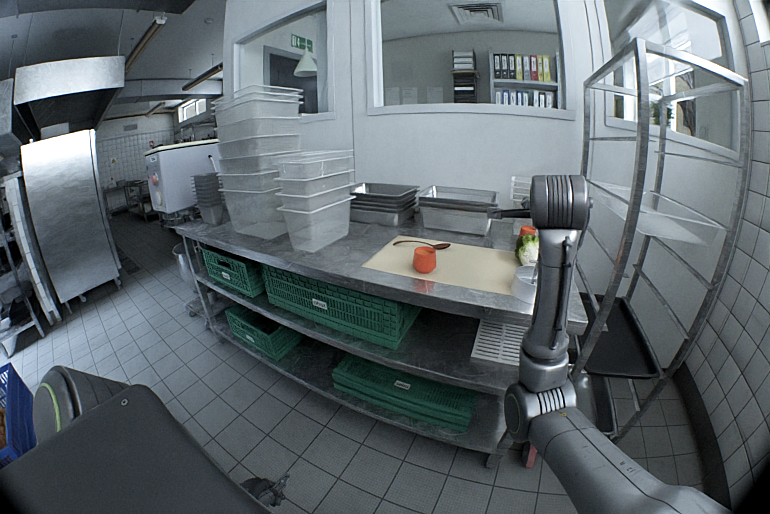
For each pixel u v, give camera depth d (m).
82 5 0.744
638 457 0.543
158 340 1.478
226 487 0.068
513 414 0.322
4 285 0.907
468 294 0.619
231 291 1.186
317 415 1.108
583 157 0.844
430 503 0.673
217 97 5.583
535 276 0.574
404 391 0.950
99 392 0.120
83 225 1.637
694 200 0.660
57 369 0.101
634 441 0.630
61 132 1.270
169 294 2.079
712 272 0.645
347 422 1.076
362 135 1.388
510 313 0.545
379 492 0.736
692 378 0.650
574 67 0.810
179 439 0.083
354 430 1.033
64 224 1.437
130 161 5.933
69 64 1.077
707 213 0.625
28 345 0.898
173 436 0.083
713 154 0.537
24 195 1.069
